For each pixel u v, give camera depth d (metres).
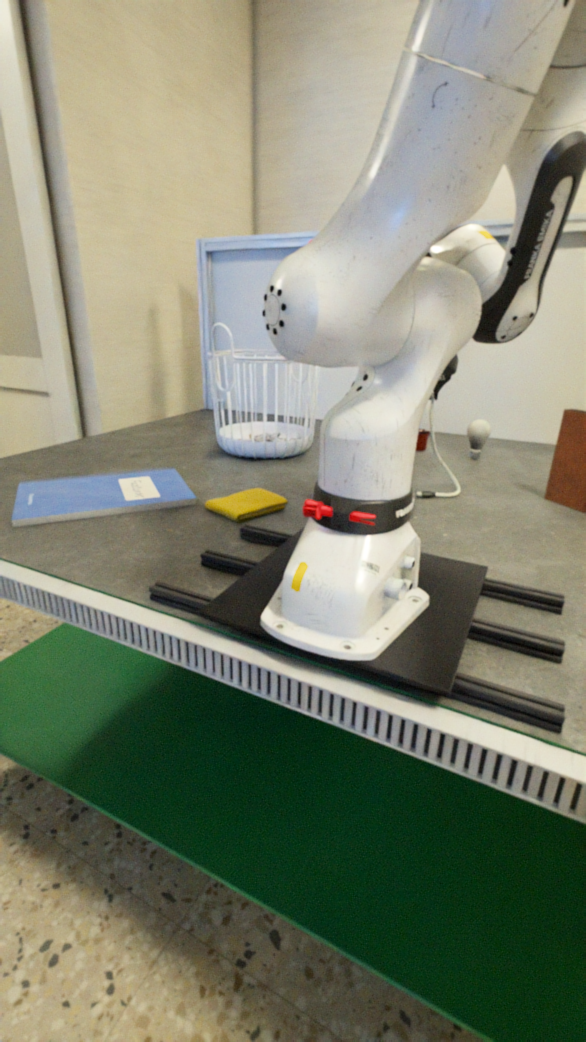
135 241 1.843
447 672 0.501
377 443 0.531
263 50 2.201
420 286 0.490
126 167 1.751
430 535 0.882
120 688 1.310
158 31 1.768
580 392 1.463
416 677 0.494
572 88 0.504
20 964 0.953
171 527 0.899
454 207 0.419
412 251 0.433
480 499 1.062
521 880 0.881
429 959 0.772
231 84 2.140
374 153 0.425
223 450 1.416
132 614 0.643
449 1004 0.723
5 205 1.687
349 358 0.494
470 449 1.350
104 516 0.943
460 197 0.414
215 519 0.937
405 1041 0.861
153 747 1.134
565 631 0.617
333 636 0.536
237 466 1.268
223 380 2.003
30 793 1.283
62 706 1.248
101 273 1.739
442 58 0.362
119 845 1.161
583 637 0.606
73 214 1.612
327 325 0.454
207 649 0.585
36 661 1.407
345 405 0.559
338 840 0.940
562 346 1.446
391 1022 0.883
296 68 2.162
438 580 0.677
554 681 0.531
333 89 2.122
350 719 0.520
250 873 0.883
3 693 1.289
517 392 1.537
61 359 1.777
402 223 0.423
